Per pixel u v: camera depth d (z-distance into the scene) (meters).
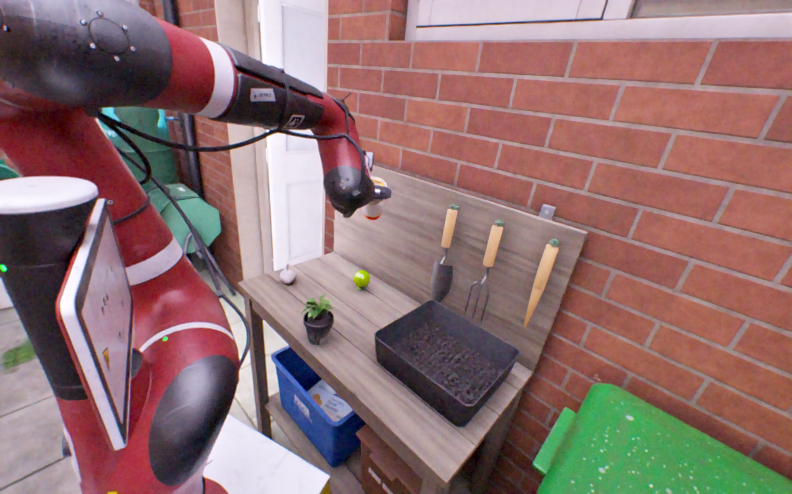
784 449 0.627
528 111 0.791
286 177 2.274
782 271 0.572
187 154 2.333
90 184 0.312
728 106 0.568
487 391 0.738
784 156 0.540
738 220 0.594
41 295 0.292
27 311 0.297
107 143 0.449
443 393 0.728
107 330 0.314
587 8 0.719
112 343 0.323
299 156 2.288
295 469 0.676
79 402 0.347
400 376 0.831
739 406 0.657
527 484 1.070
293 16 3.112
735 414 0.664
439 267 1.002
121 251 0.464
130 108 2.059
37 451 1.388
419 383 0.781
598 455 0.593
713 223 0.617
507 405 0.813
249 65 0.422
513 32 0.835
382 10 1.005
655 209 0.671
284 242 2.455
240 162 2.059
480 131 0.886
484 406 0.801
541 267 0.784
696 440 0.641
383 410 0.762
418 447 0.691
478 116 0.879
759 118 0.548
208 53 0.372
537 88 0.765
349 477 1.181
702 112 0.592
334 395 1.450
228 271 2.574
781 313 0.586
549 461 0.605
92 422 0.359
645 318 0.730
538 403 0.968
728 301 0.630
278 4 1.850
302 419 1.270
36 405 1.567
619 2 0.684
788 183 0.544
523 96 0.790
